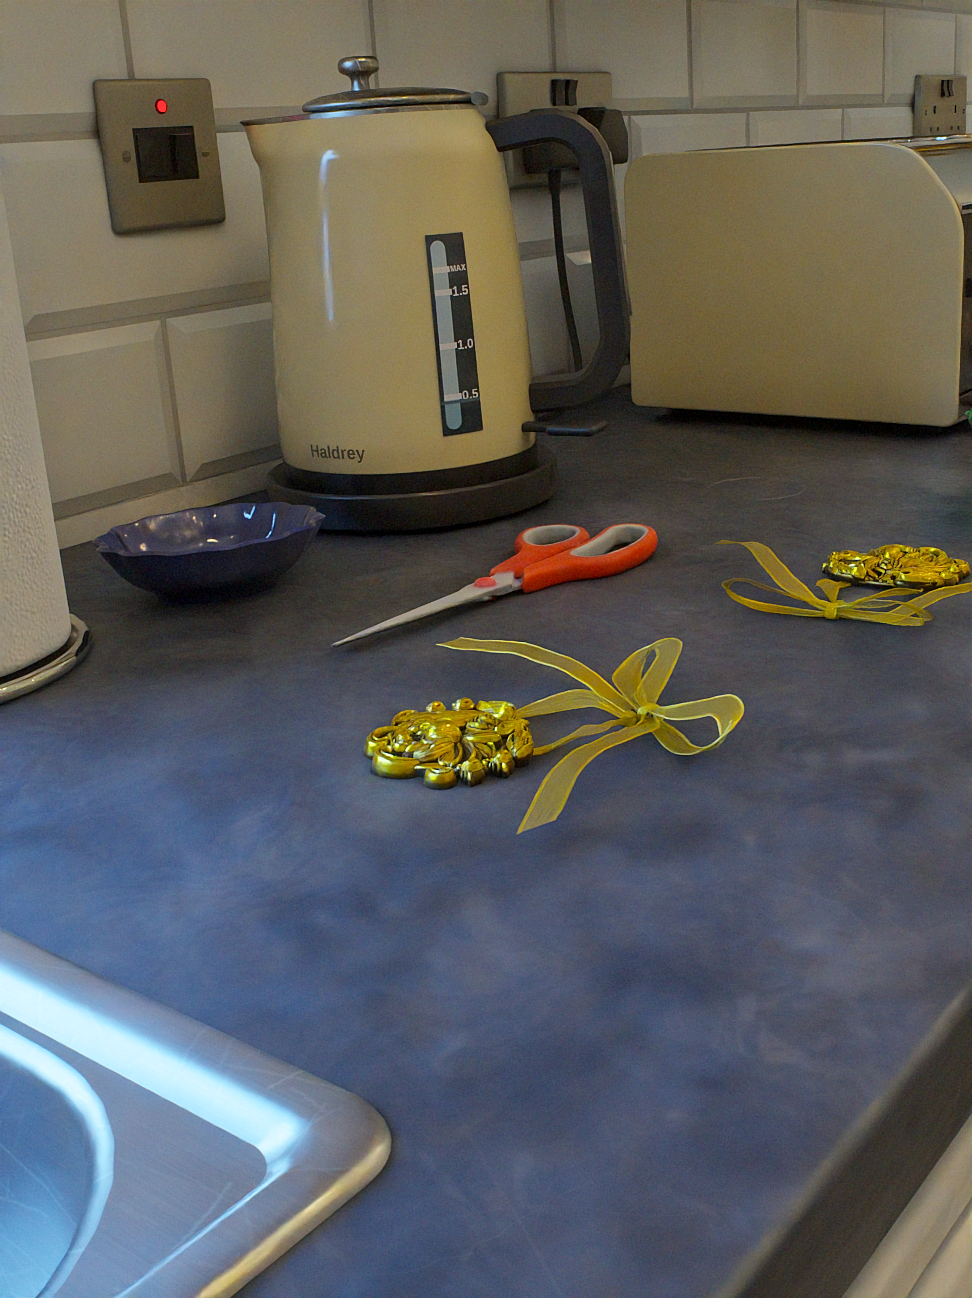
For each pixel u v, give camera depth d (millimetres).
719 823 454
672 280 1066
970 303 962
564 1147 311
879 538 756
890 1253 364
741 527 795
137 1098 342
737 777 486
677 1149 308
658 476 928
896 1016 349
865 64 1571
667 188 1046
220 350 920
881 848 432
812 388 1022
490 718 522
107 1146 326
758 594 677
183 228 882
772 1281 279
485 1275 277
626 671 590
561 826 460
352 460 822
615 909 408
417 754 505
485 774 498
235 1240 285
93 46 812
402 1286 275
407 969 384
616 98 1216
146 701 593
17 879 448
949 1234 402
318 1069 344
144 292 867
